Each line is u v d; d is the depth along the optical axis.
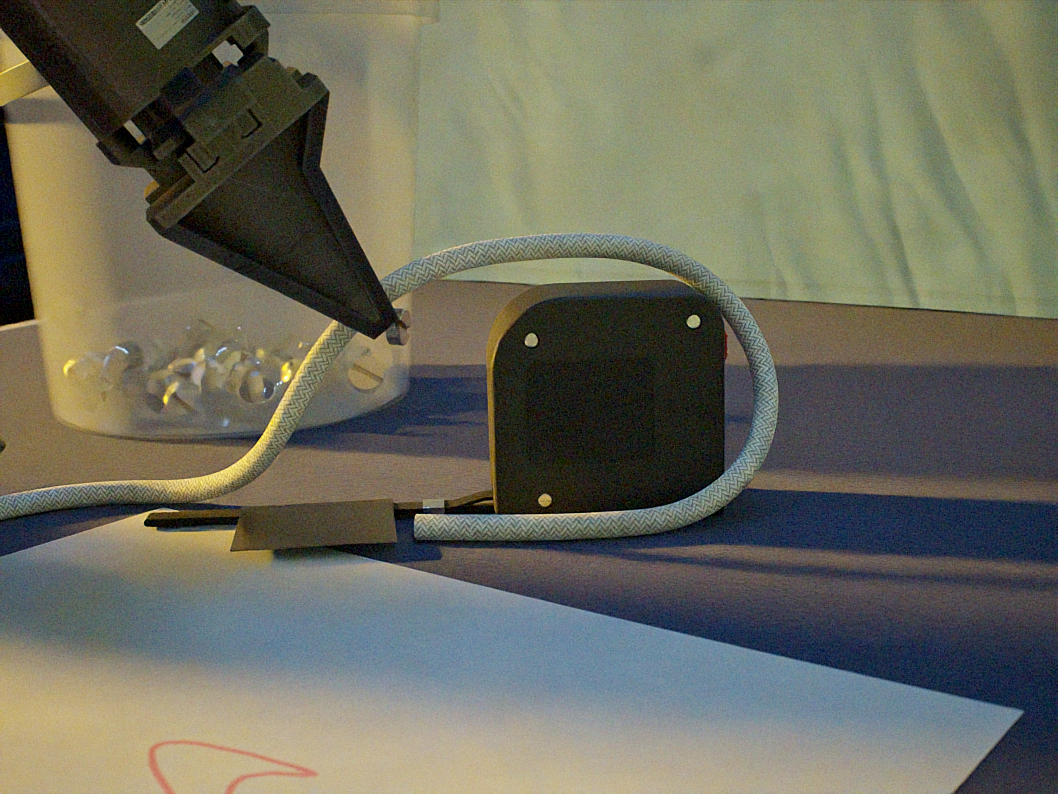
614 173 0.956
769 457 0.525
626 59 0.935
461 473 0.515
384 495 0.489
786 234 0.900
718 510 0.452
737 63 0.895
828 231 0.884
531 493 0.447
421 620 0.371
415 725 0.309
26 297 6.435
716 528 0.442
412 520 0.460
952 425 0.565
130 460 0.546
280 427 0.444
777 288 0.910
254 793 0.279
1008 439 0.540
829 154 0.874
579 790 0.277
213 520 0.457
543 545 0.431
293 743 0.301
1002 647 0.340
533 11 0.969
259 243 0.412
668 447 0.447
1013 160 0.810
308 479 0.512
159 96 0.397
